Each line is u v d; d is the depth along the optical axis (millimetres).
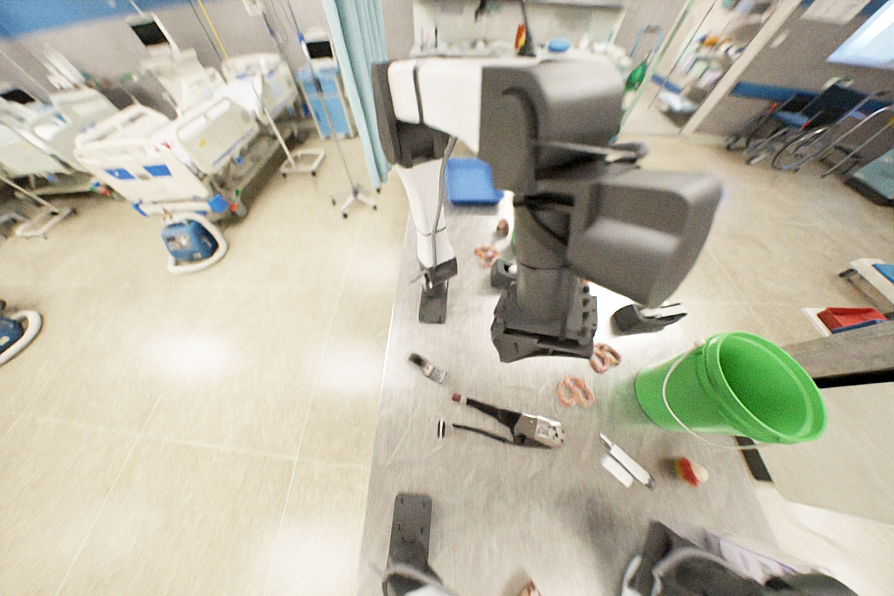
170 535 936
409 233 724
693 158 2725
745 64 2227
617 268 112
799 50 2059
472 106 144
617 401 464
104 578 843
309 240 1937
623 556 335
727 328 1462
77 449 1107
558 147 116
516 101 107
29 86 2327
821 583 173
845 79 2082
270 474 1084
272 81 2124
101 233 2121
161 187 1581
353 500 1036
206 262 1769
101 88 2278
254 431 1187
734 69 2336
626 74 2336
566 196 143
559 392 470
